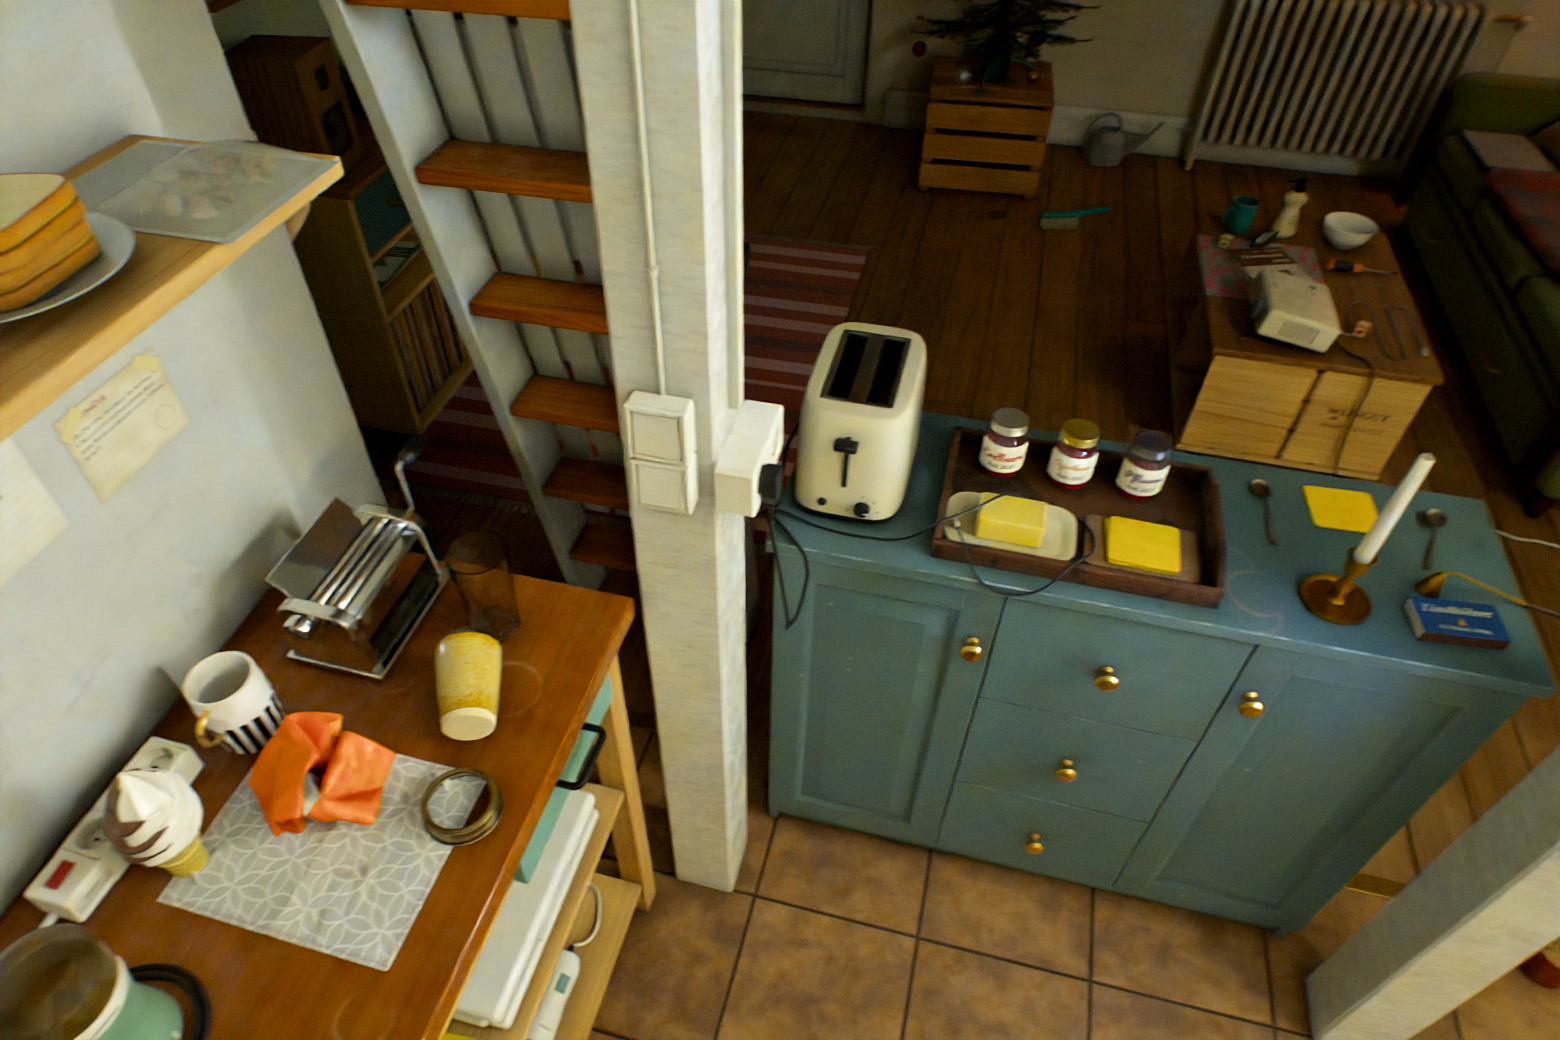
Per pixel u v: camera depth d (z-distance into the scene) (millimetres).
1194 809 1612
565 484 2037
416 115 1357
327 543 1215
